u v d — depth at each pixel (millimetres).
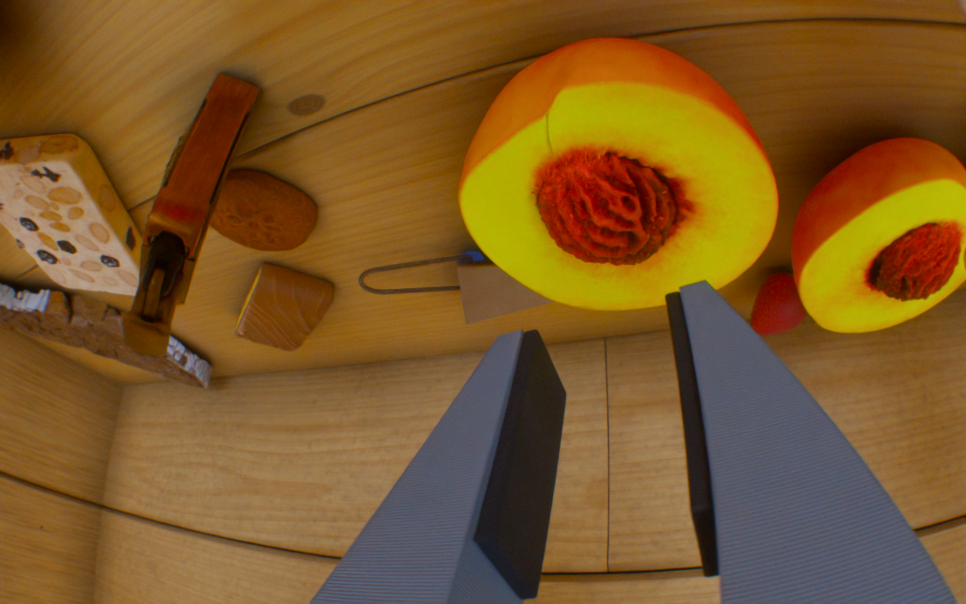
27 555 278
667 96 81
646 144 92
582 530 223
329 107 132
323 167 155
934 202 91
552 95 89
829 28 89
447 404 277
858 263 115
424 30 109
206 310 253
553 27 106
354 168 155
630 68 81
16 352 307
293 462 300
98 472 367
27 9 85
